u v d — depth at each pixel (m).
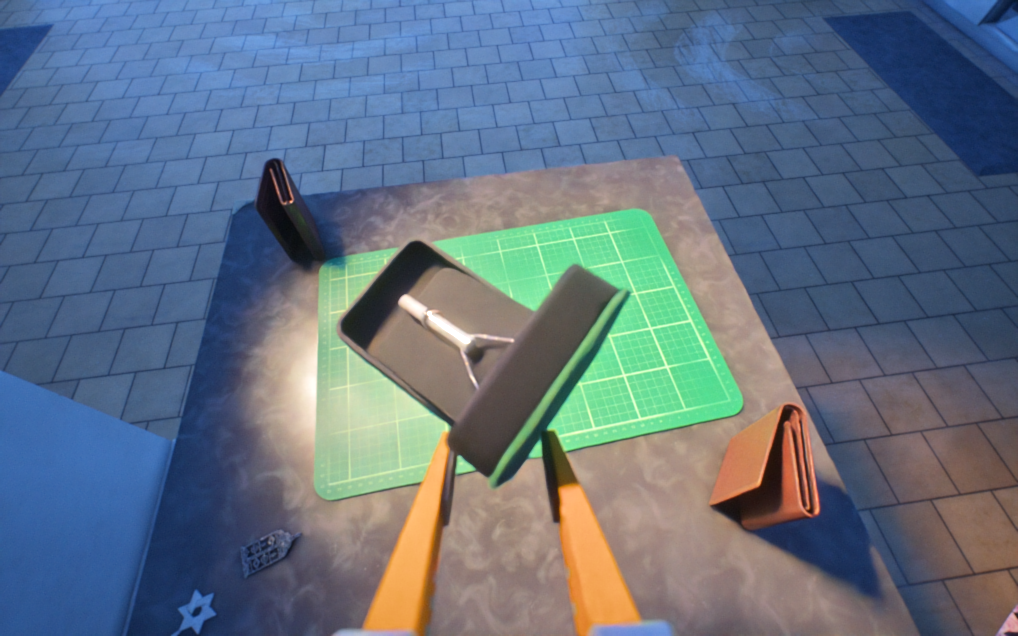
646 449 0.452
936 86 2.512
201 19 3.078
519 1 3.135
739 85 2.568
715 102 2.487
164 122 2.477
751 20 2.945
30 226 2.080
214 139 2.392
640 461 0.446
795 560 0.399
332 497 0.431
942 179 2.140
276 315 0.544
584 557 0.096
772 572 0.394
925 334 1.704
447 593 0.390
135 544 1.172
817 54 2.721
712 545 0.406
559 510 0.119
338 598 0.390
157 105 2.562
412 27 2.972
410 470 0.443
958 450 1.477
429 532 0.104
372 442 0.458
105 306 1.837
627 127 2.386
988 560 1.311
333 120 2.461
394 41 2.884
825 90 2.528
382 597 0.087
